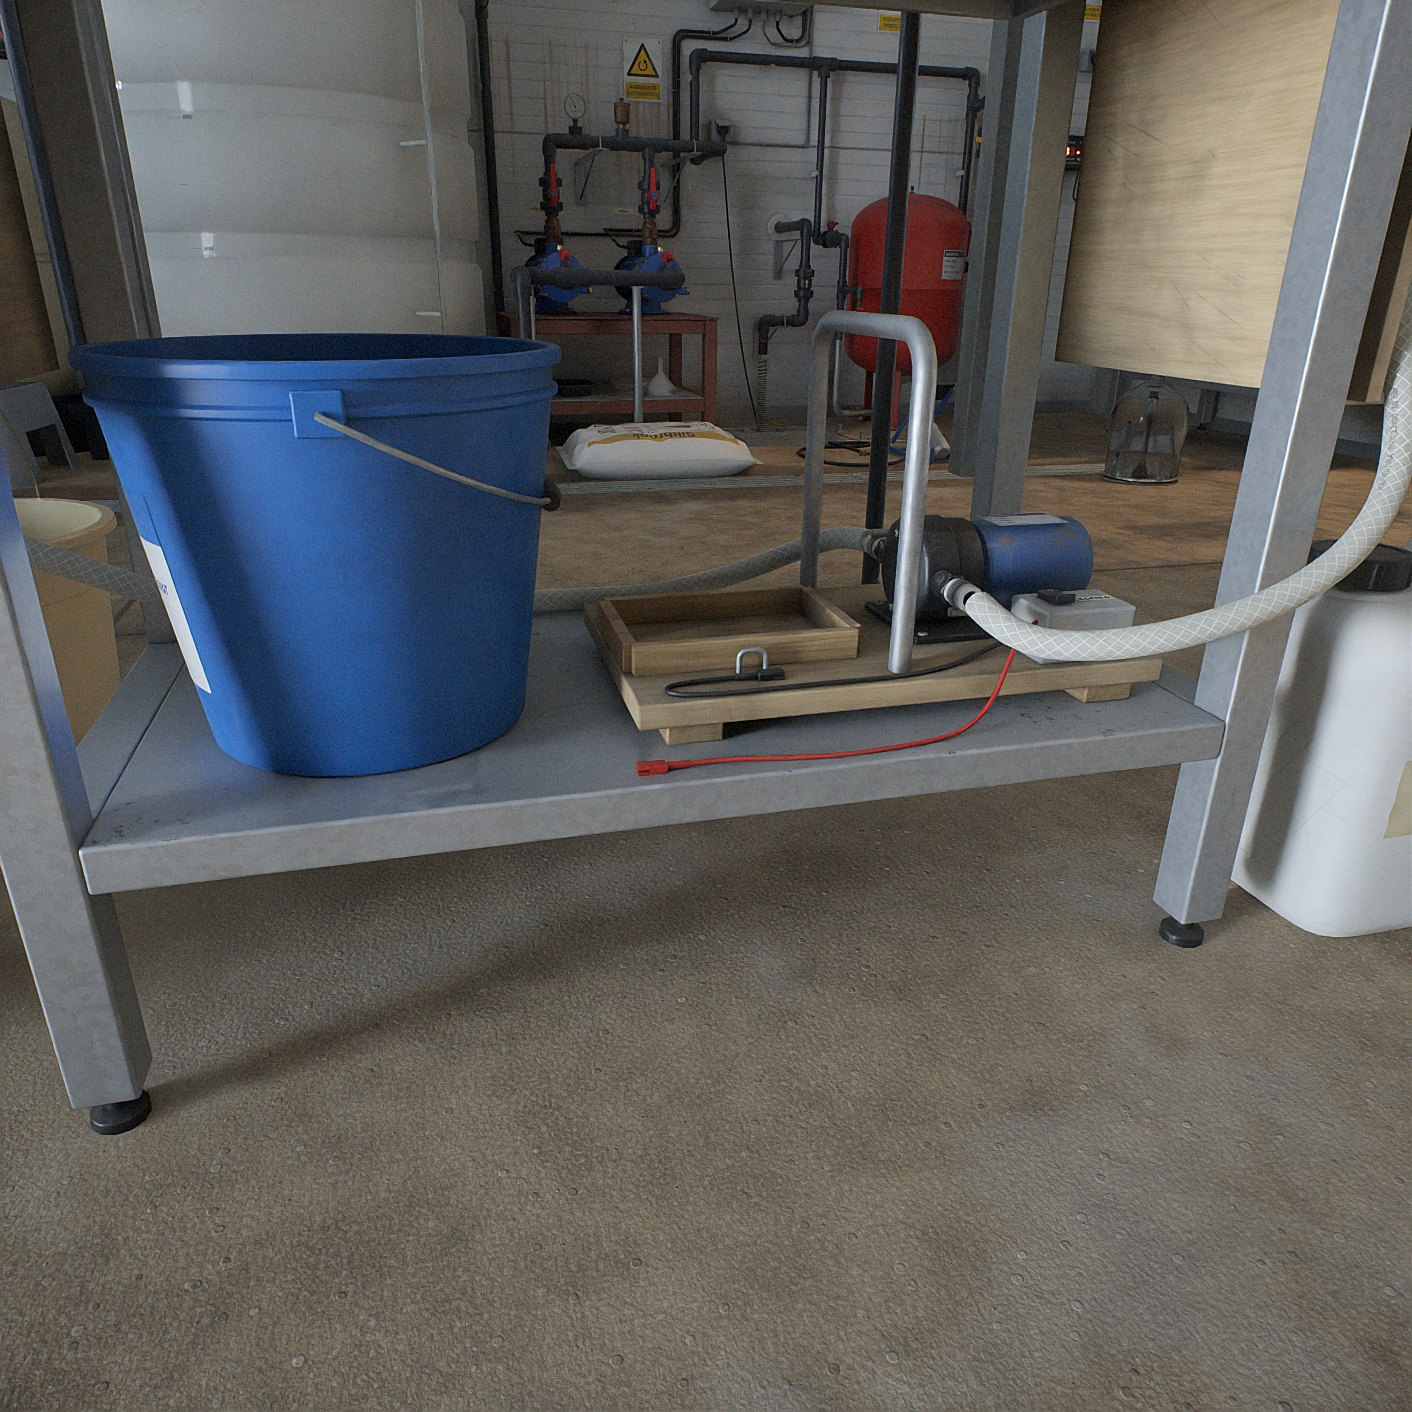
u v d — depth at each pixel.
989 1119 0.655
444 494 0.584
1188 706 0.770
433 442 0.566
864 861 0.944
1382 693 0.758
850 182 3.691
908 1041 0.721
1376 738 0.771
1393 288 0.656
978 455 1.043
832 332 0.805
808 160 3.626
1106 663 0.759
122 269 0.769
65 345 2.876
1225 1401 0.491
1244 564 0.714
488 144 3.290
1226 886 0.807
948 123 3.703
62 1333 0.516
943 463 3.013
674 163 3.398
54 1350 0.508
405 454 0.544
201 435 0.536
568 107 3.014
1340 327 0.644
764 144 3.555
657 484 2.660
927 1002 0.761
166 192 2.353
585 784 0.640
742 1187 0.604
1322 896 0.825
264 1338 0.515
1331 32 0.682
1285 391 0.667
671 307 3.691
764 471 2.852
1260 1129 0.650
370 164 2.441
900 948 0.822
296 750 0.633
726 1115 0.655
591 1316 0.528
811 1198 0.597
